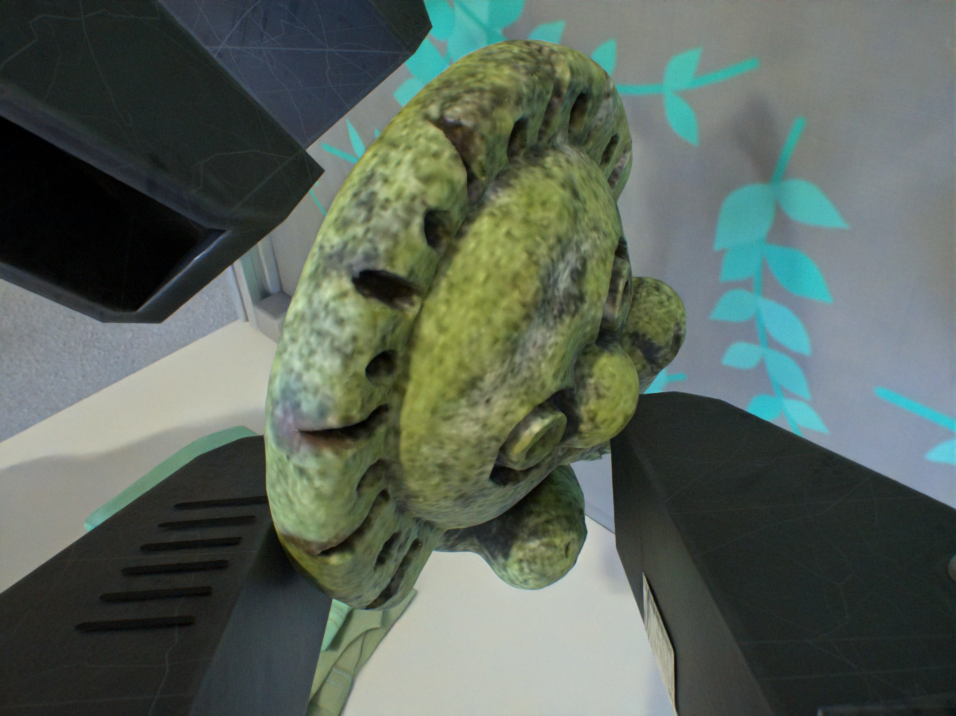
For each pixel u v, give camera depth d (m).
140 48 0.073
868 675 0.058
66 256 0.083
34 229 0.082
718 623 0.068
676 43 0.282
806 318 0.299
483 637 0.410
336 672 0.389
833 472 0.089
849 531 0.077
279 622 0.090
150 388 0.578
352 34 0.109
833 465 0.090
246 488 0.100
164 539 0.089
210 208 0.072
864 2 0.232
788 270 0.294
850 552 0.074
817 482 0.087
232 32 0.113
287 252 0.588
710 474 0.091
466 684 0.390
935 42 0.223
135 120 0.069
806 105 0.259
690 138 0.297
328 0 0.106
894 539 0.075
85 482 0.507
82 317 0.805
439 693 0.387
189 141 0.073
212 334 0.627
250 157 0.078
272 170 0.079
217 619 0.073
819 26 0.244
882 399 0.292
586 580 0.434
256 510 0.094
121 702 0.064
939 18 0.220
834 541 0.076
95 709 0.063
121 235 0.089
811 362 0.306
